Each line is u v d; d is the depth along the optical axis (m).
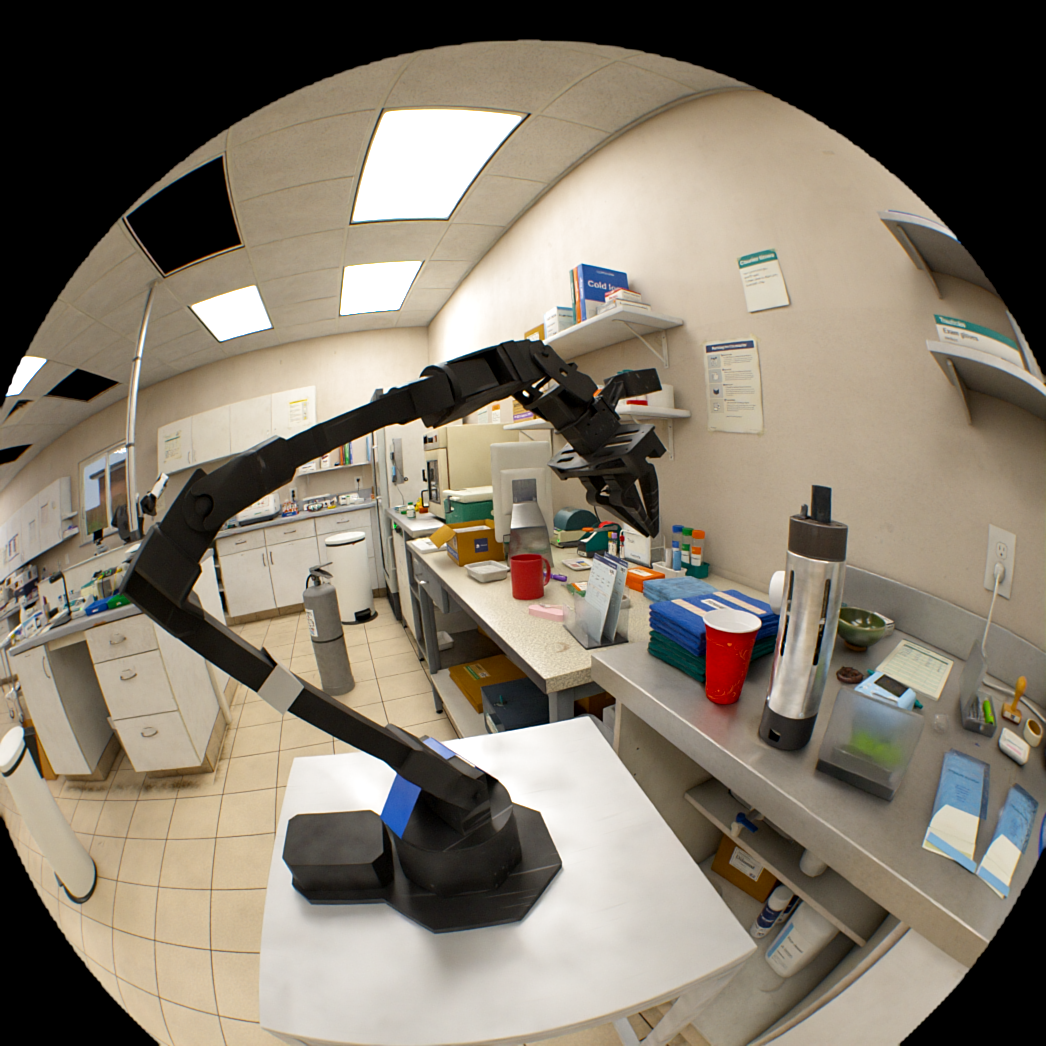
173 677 1.470
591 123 0.797
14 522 1.763
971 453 0.439
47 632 0.984
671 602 0.708
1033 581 0.324
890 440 0.646
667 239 1.022
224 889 1.043
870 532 0.765
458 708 1.887
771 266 0.739
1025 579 0.350
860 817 0.315
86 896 0.559
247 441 3.389
